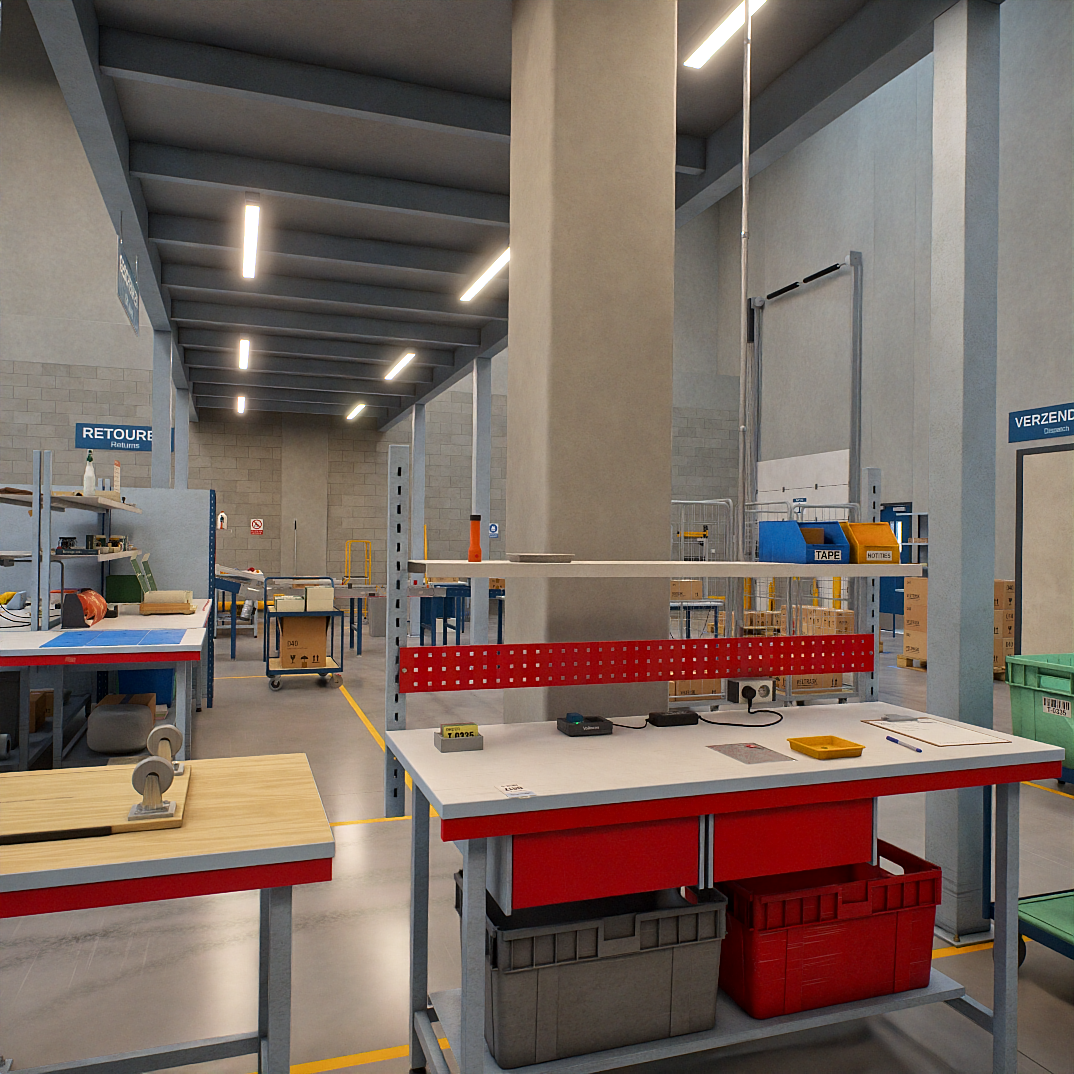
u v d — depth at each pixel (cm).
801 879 263.3
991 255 316.4
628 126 291.7
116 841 158.7
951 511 316.2
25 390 1408.6
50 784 188.2
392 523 230.7
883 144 1446.4
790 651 270.3
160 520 707.6
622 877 183.1
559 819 175.5
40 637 431.4
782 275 1709.6
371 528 1592.0
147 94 445.3
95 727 489.8
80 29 340.8
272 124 476.0
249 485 1522.2
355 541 1489.0
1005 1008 222.7
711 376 1824.7
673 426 1795.5
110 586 659.0
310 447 1556.2
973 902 314.0
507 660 240.0
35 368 1413.3
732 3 327.6
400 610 231.5
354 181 537.3
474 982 176.3
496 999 195.7
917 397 1367.2
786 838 196.5
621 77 290.8
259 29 387.2
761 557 267.5
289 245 637.4
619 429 290.7
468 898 175.9
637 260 292.8
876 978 228.4
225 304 843.5
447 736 209.3
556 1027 198.4
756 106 438.6
